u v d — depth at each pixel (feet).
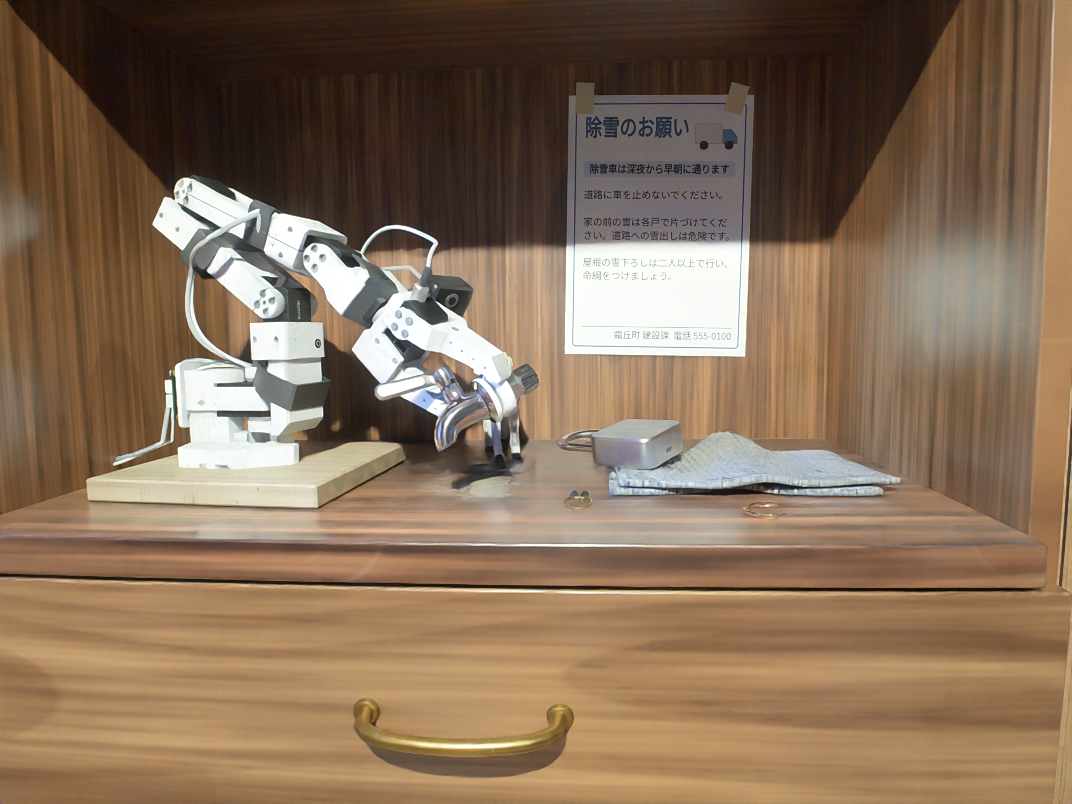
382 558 1.321
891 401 1.901
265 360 1.879
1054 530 1.288
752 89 2.351
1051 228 1.234
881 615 1.270
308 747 1.381
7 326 1.565
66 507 1.599
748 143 2.366
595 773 1.342
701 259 2.418
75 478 1.780
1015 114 1.317
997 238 1.388
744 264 2.408
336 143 2.472
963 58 1.499
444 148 2.446
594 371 2.488
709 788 1.329
